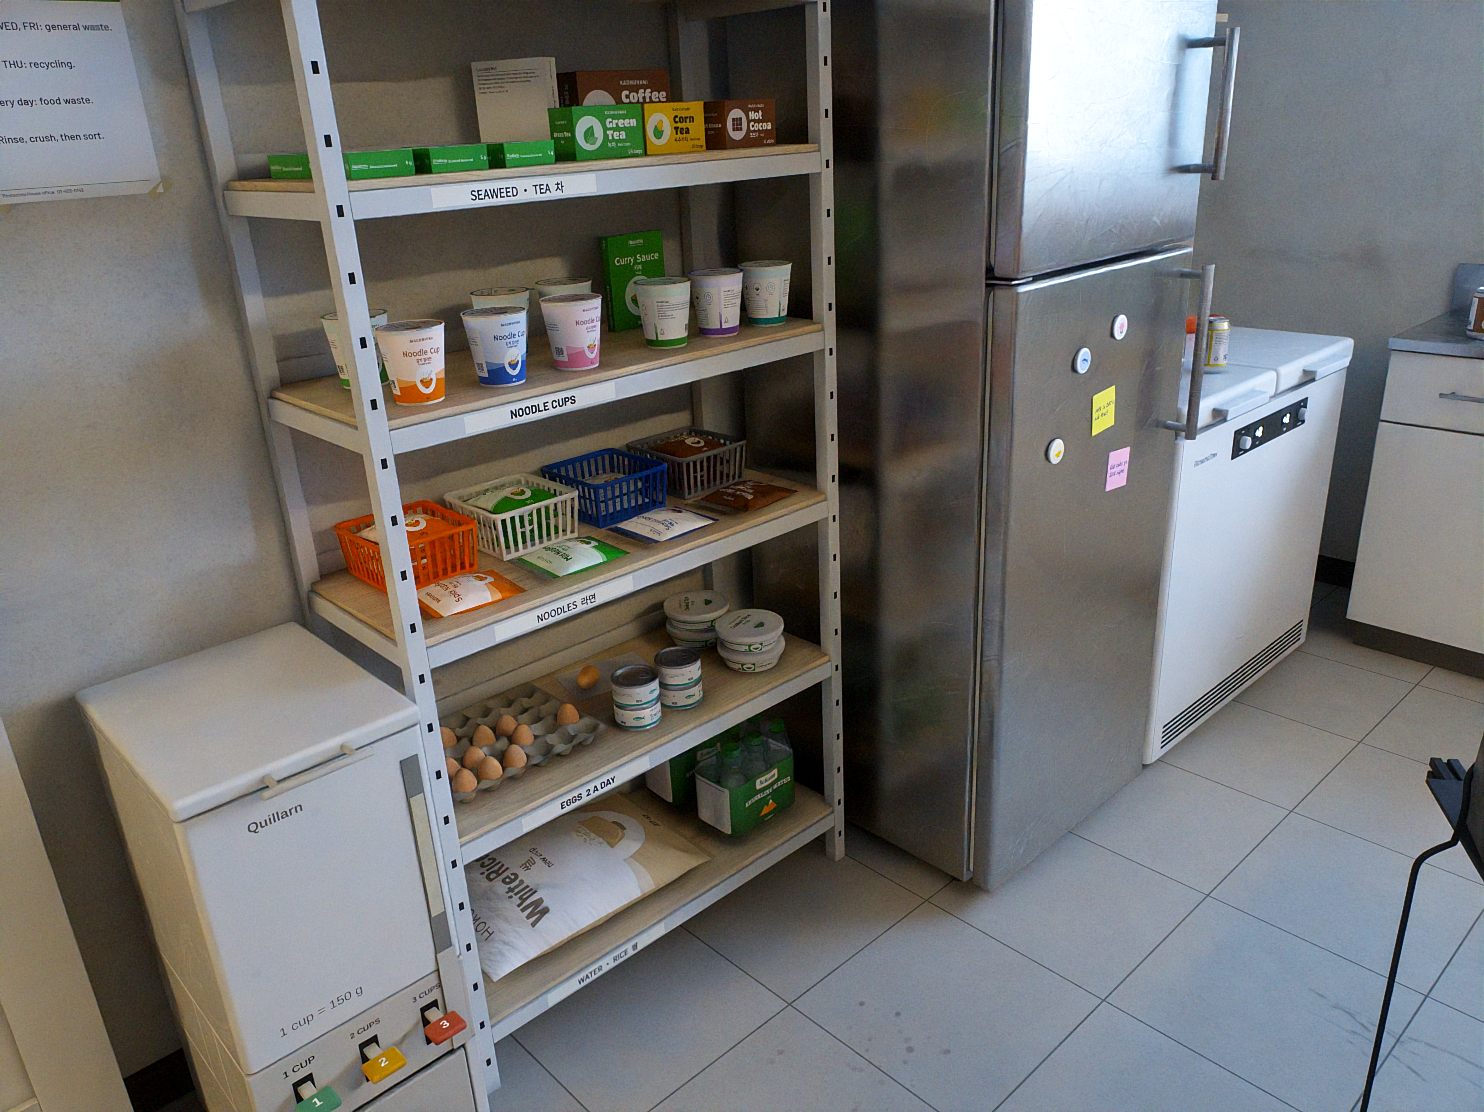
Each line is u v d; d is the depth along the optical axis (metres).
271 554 1.794
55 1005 1.593
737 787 2.200
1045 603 2.093
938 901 2.280
